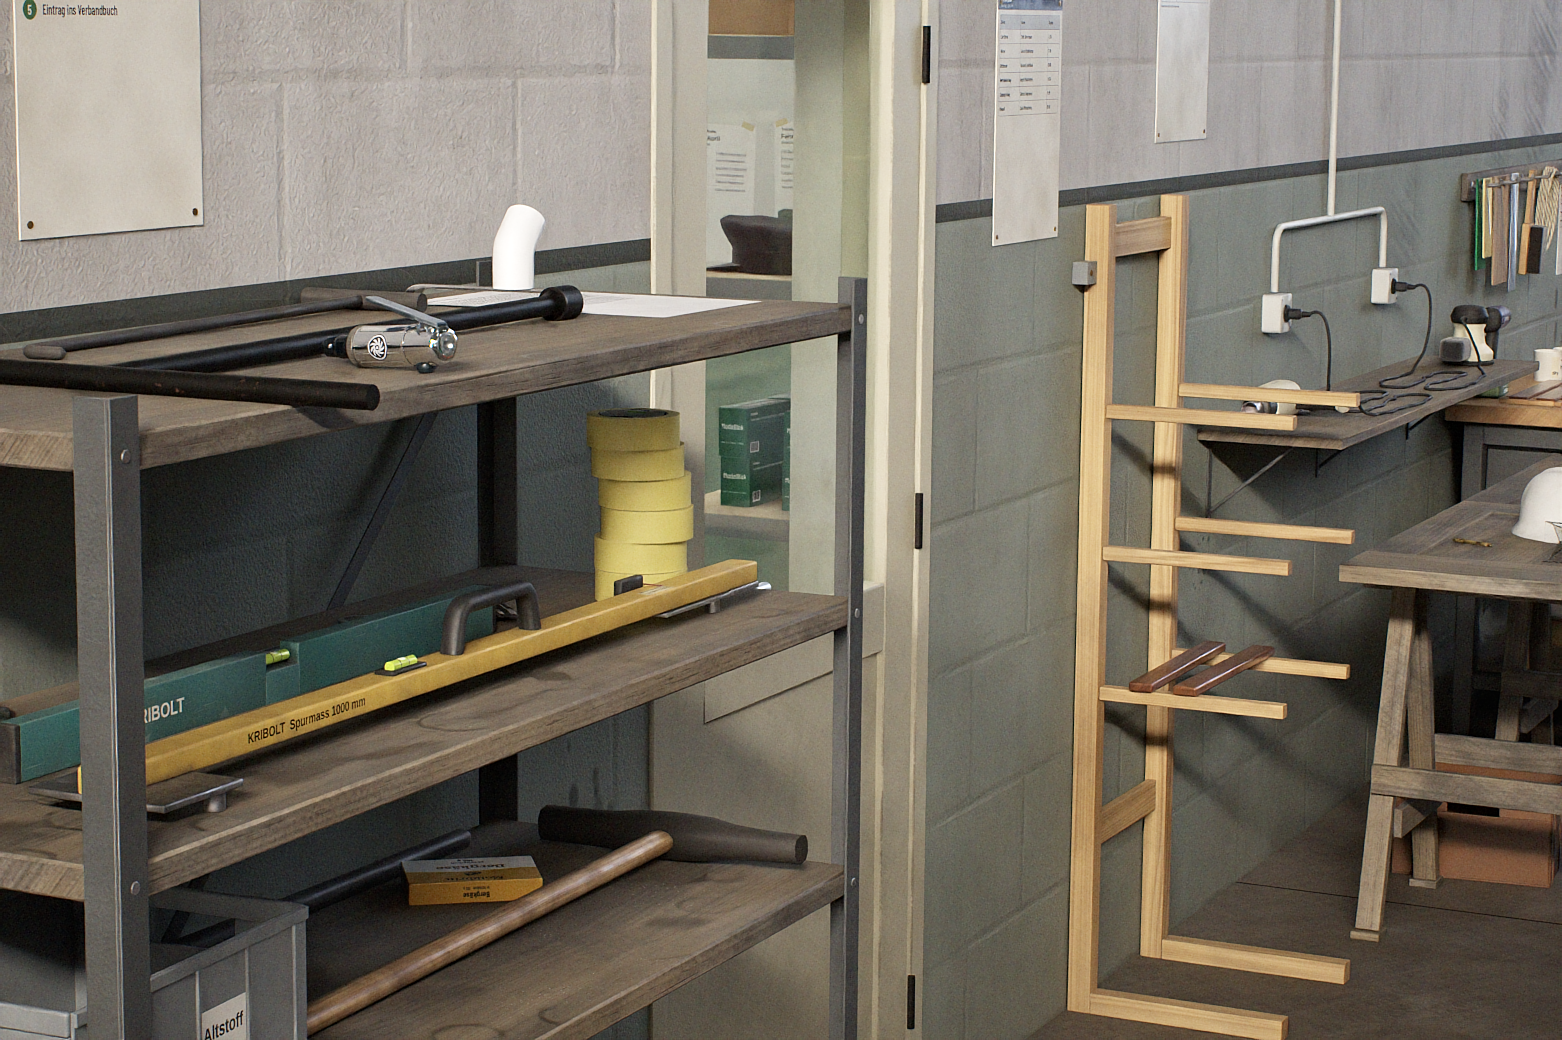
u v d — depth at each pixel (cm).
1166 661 620.4
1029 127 546.5
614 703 318.1
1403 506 788.5
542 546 408.0
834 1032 378.4
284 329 328.0
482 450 386.4
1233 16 641.7
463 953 332.3
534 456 404.4
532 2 395.7
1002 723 556.5
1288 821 718.9
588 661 330.8
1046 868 581.5
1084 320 576.0
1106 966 615.2
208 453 254.1
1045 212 556.1
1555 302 924.5
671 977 333.8
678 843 373.0
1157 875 627.1
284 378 263.7
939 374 519.9
